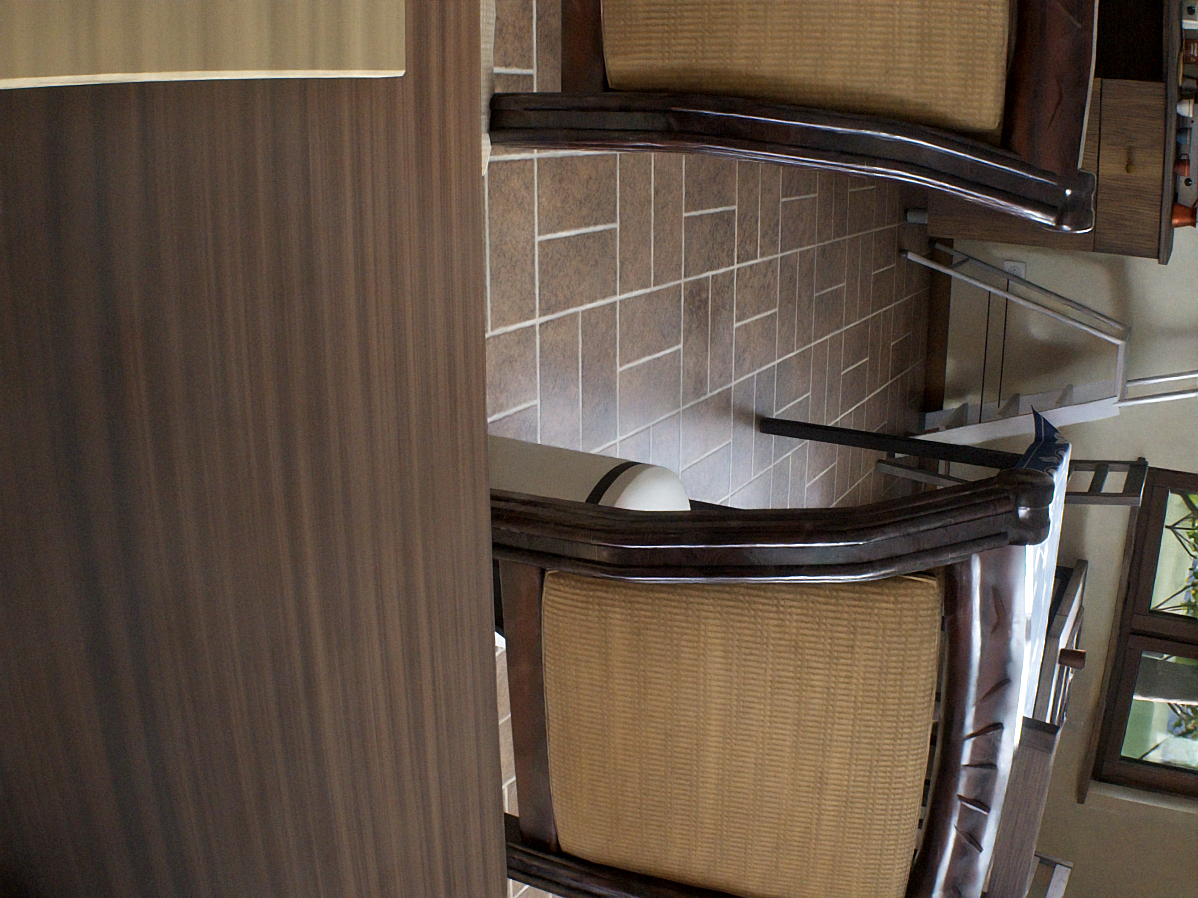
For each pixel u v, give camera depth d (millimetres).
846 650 791
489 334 1731
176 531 310
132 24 253
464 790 459
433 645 427
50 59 234
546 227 1825
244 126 310
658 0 801
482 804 472
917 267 3911
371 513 386
